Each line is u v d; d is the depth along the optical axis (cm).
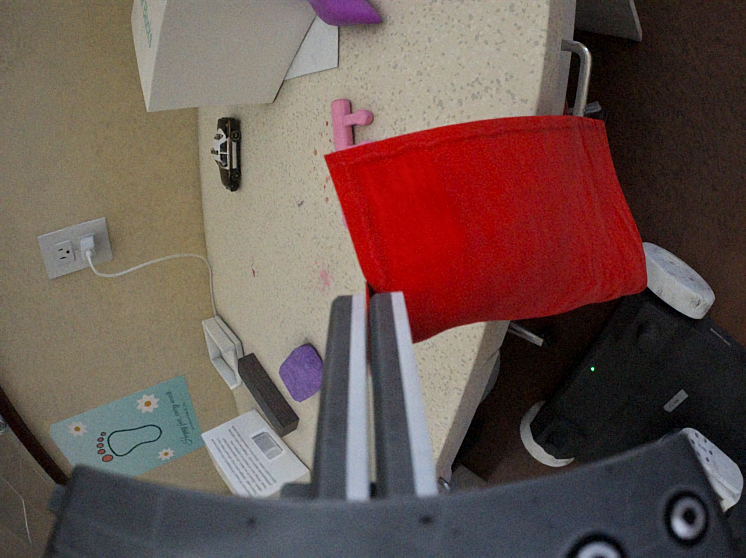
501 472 114.3
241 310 51.0
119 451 55.6
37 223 33.6
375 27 19.3
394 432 5.4
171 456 66.6
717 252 50.8
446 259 10.6
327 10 17.7
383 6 18.2
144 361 55.0
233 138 35.8
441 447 26.8
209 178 47.1
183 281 55.8
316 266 32.0
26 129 27.6
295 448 53.5
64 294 40.2
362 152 10.7
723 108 40.8
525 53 13.7
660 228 60.1
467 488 118.7
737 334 49.5
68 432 45.7
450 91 17.4
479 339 21.2
